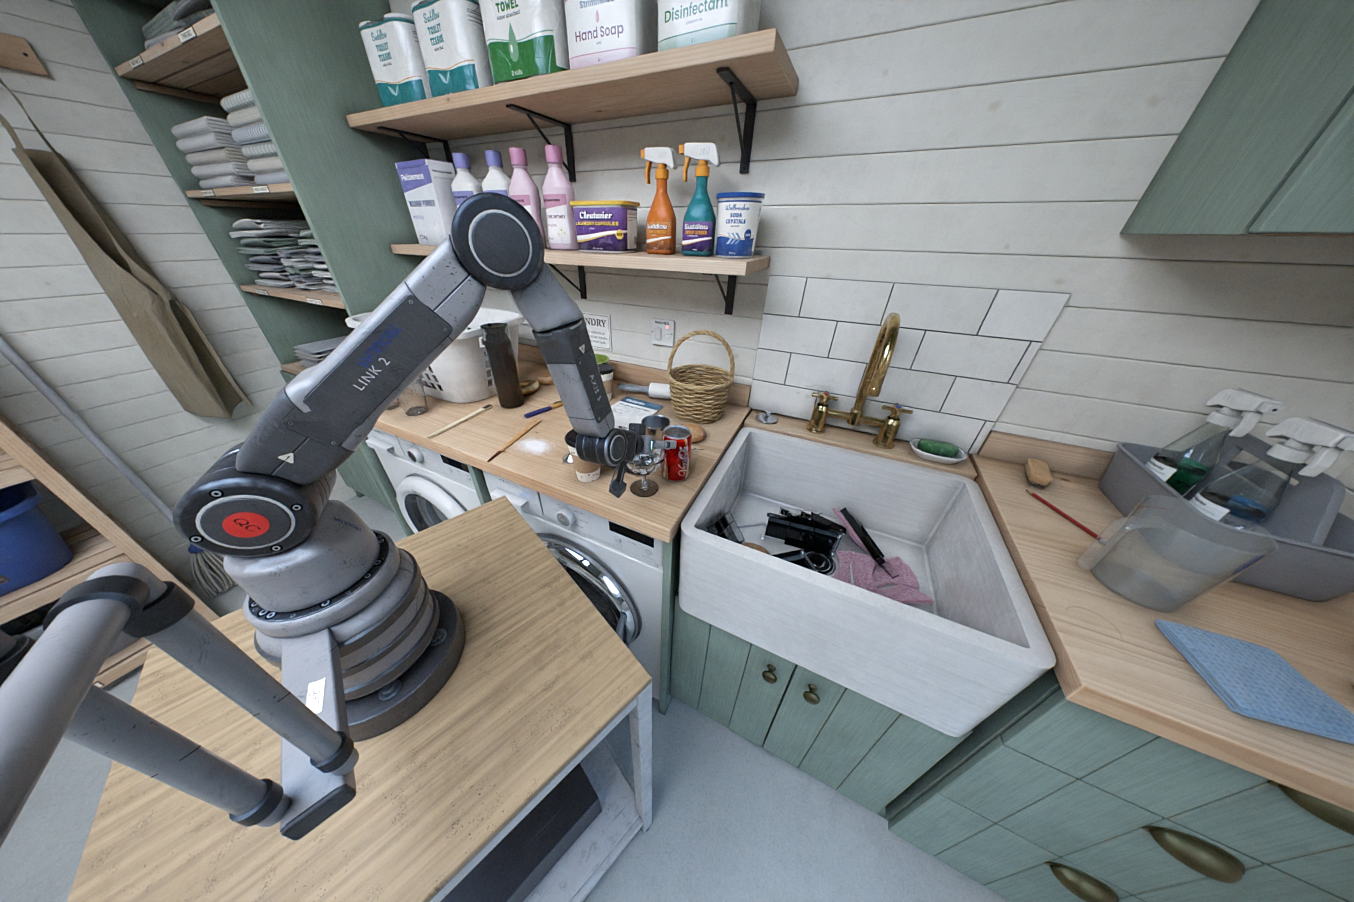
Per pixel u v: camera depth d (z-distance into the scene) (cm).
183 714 48.6
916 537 97.3
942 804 75.1
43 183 108.4
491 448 91.8
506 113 91.7
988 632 61.3
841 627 62.1
